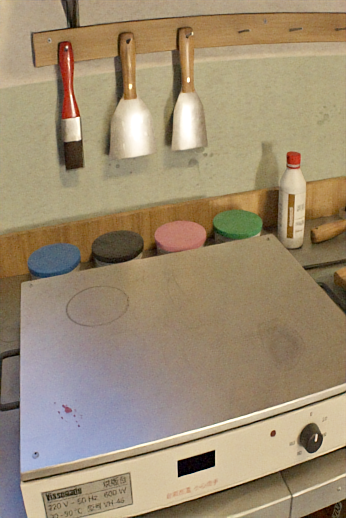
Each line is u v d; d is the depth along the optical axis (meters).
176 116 0.994
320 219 1.180
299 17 1.014
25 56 0.917
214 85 1.036
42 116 0.962
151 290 0.765
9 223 1.010
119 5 0.935
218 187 1.111
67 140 0.946
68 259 0.934
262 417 0.551
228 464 0.557
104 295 0.759
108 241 0.986
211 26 0.973
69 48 0.901
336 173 1.183
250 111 1.075
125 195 1.059
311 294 0.732
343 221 1.096
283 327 0.671
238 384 0.586
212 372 0.606
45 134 0.975
